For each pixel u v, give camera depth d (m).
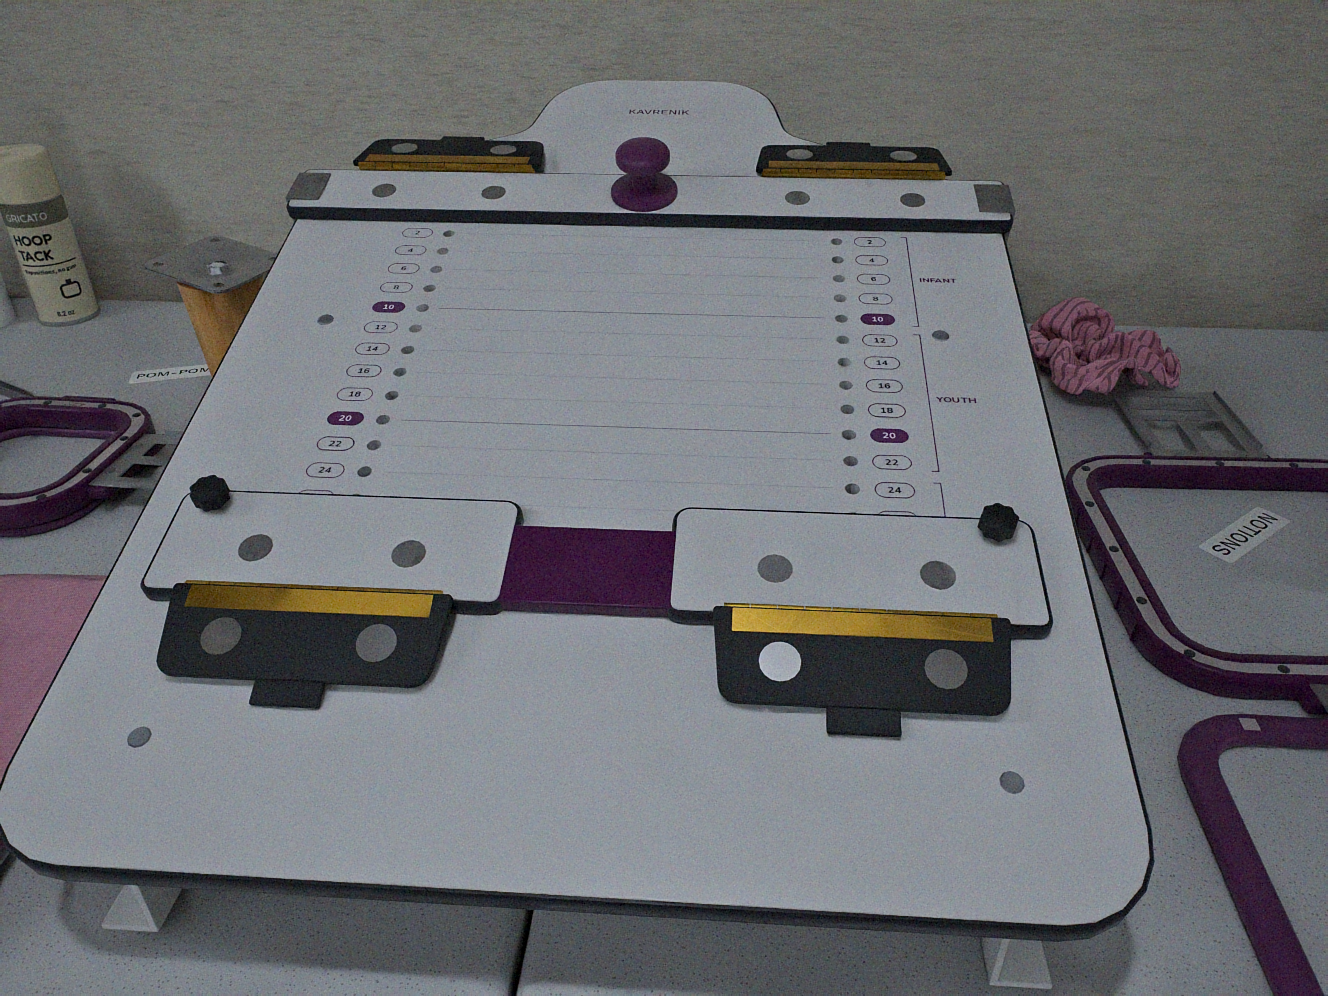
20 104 0.940
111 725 0.401
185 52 0.905
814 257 0.589
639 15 0.863
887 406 0.507
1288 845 0.457
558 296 0.570
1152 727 0.517
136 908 0.419
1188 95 0.866
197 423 0.511
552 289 0.575
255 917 0.428
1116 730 0.390
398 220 0.620
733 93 0.714
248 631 0.416
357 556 0.442
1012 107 0.881
